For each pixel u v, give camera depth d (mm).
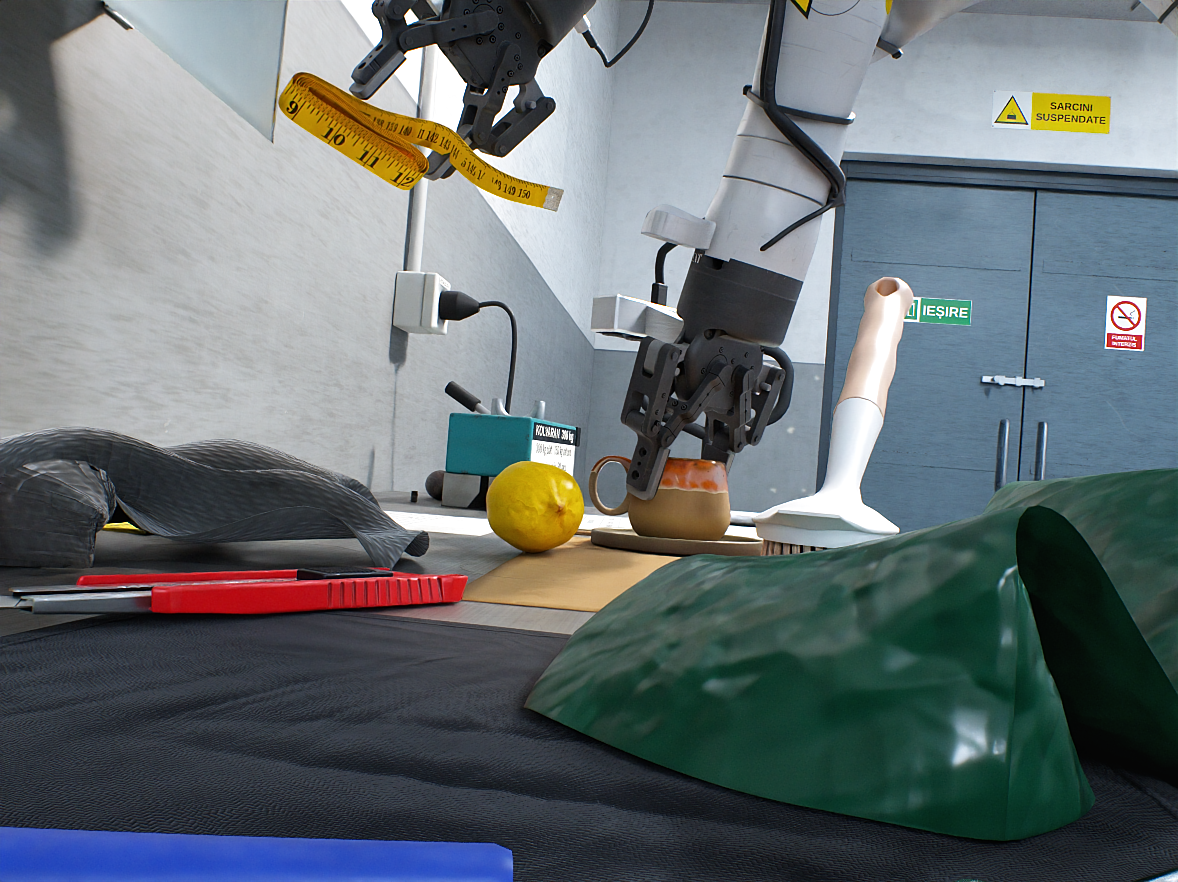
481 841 126
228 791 137
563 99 2446
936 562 149
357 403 1094
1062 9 3478
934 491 3652
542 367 2435
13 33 504
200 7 452
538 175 2165
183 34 440
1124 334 3597
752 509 3599
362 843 99
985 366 3646
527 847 126
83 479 330
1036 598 165
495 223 1753
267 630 256
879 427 430
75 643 221
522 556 513
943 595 145
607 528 672
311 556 443
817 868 125
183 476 389
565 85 2461
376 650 242
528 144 2016
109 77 591
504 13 608
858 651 150
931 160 3616
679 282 3650
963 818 138
